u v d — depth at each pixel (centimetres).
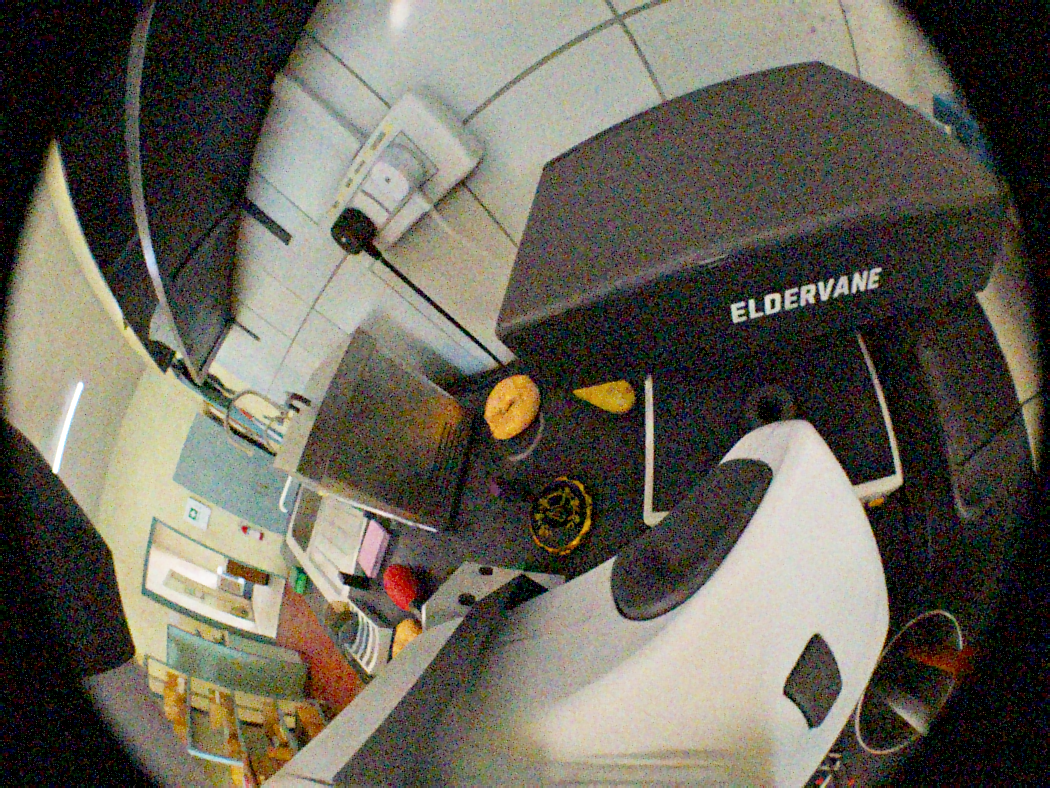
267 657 153.6
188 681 61.1
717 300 7.3
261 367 79.2
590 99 18.0
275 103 17.2
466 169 21.7
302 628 224.1
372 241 29.8
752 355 20.6
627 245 8.3
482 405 51.0
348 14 11.4
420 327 48.0
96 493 92.9
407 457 37.9
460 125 20.9
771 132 6.3
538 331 10.1
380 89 18.2
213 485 231.5
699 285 7.1
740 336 8.1
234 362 82.3
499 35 14.4
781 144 5.9
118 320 89.1
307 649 200.4
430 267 36.8
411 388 40.3
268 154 22.4
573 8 11.8
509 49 15.3
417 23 13.2
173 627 89.9
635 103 17.4
